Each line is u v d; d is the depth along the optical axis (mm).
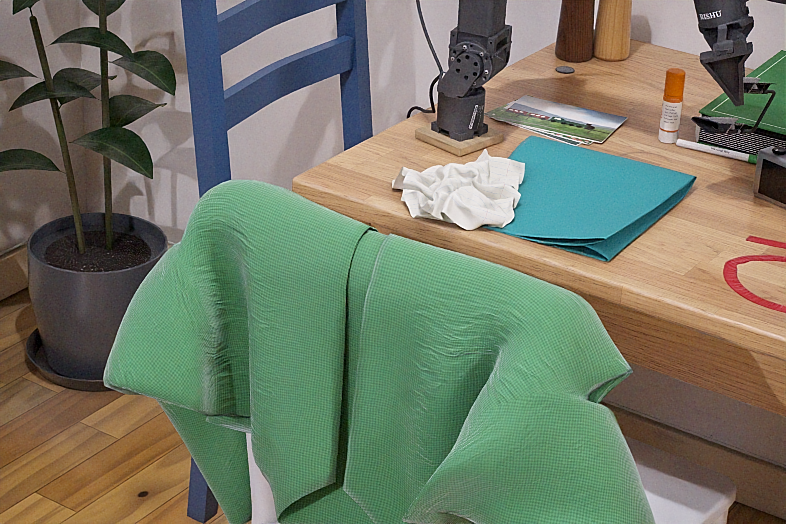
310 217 1747
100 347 3115
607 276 1991
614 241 2054
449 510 1671
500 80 2529
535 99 2458
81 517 2805
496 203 2121
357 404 1750
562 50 2606
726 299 1954
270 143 3241
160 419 3075
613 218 2084
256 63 3193
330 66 2742
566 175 2216
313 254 1735
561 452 1614
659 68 2602
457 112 2277
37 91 3024
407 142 2311
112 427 3045
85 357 3128
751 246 2077
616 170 2215
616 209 2116
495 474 1616
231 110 2538
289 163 3232
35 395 3127
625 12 2590
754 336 1899
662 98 2493
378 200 2146
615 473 1629
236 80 3234
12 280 3437
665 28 2702
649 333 2032
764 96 2391
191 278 1812
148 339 1806
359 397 1746
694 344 2003
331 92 3118
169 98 3346
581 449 1617
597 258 2028
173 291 1806
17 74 2973
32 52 3323
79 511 2820
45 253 3150
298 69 2681
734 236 2099
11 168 3039
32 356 3217
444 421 1700
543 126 2371
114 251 3167
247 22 2547
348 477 1786
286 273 1758
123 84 3402
